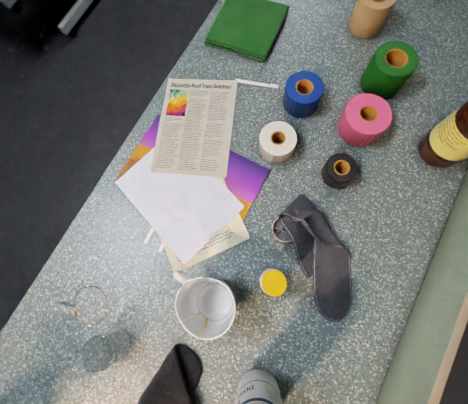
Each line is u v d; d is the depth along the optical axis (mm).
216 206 510
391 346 436
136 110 1623
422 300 434
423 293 440
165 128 558
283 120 545
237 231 497
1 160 1623
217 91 573
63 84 1715
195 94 576
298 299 464
